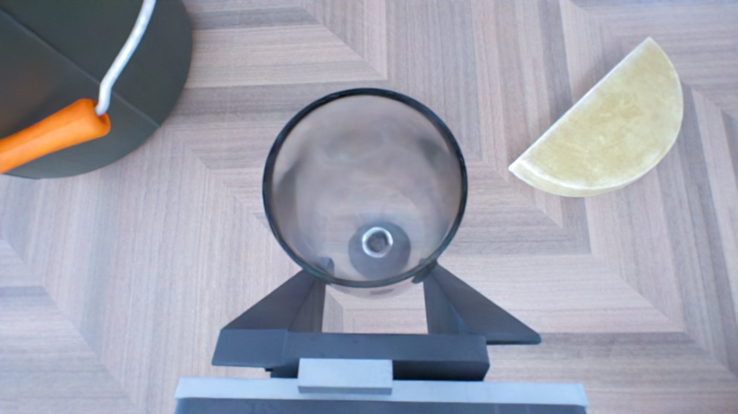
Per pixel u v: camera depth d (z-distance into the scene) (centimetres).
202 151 34.1
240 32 36.3
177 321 31.3
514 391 10.1
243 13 36.7
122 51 23.0
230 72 35.5
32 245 33.4
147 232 33.0
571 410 9.7
